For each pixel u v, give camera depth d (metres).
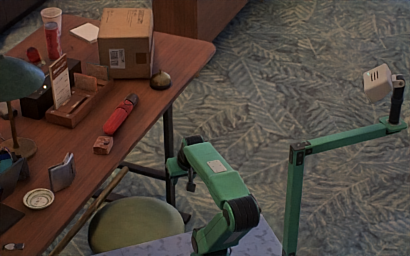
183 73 3.090
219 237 1.870
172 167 2.154
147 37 2.946
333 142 2.018
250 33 5.309
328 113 4.477
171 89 2.990
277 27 5.380
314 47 5.137
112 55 2.991
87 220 3.723
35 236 2.305
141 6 5.676
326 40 5.217
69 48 3.271
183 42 3.306
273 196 3.861
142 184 3.949
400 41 5.199
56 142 2.705
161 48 3.264
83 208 3.797
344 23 5.424
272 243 2.427
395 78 2.002
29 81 2.446
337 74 4.843
